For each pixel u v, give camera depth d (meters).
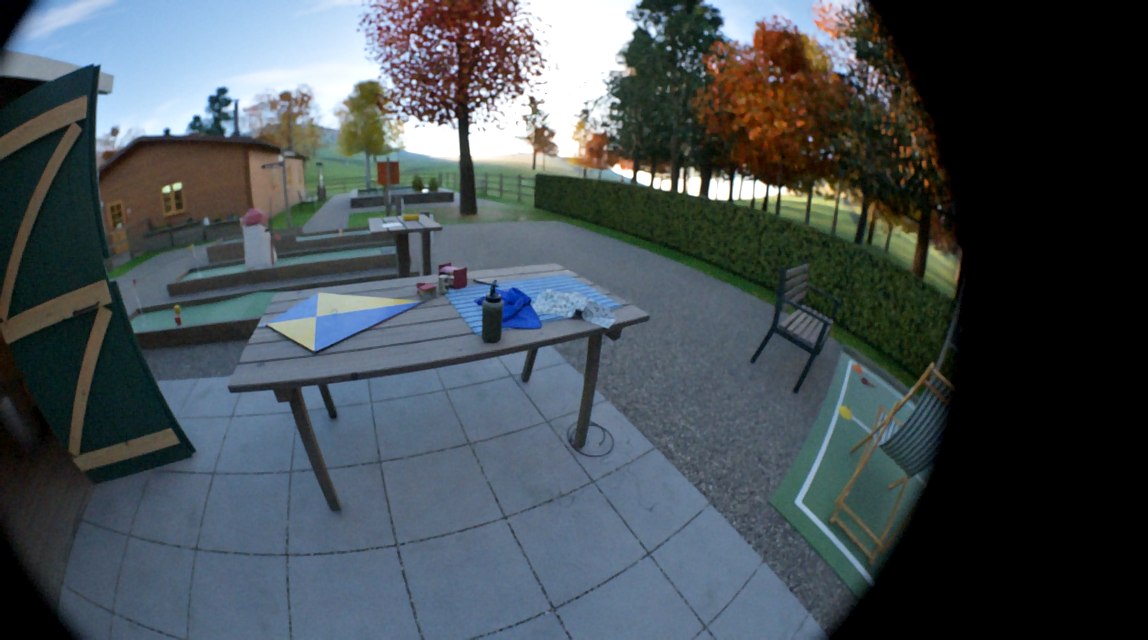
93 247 0.667
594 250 5.071
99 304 0.721
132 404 0.893
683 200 4.910
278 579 0.715
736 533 0.698
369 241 5.522
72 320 0.635
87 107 0.454
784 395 1.375
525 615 0.656
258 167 8.618
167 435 1.024
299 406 0.927
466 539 0.976
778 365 1.705
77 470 0.702
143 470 0.940
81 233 0.611
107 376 0.790
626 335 2.407
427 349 0.918
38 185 0.378
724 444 1.191
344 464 1.312
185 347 2.156
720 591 0.492
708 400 1.547
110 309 0.774
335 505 1.052
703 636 0.350
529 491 1.180
